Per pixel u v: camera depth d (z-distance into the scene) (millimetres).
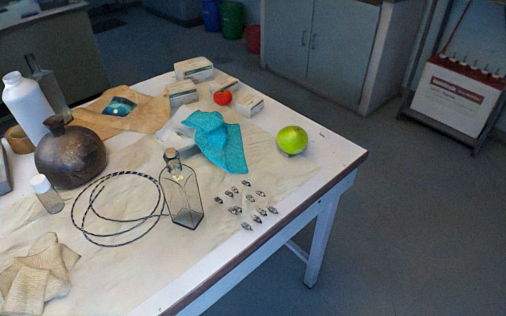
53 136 623
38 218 593
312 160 740
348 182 822
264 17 2458
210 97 959
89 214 606
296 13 2203
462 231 1477
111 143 781
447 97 1948
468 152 1948
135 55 3050
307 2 2086
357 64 2034
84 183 666
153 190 660
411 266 1338
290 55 2449
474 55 1923
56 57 1934
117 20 3955
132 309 467
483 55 1880
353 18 1892
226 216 610
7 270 498
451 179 1757
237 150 758
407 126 2157
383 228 1496
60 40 1898
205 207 626
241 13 3200
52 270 497
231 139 791
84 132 665
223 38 3400
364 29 1873
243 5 3171
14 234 560
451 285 1263
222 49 3159
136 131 818
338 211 1575
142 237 569
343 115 2250
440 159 1892
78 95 2175
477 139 1921
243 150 759
